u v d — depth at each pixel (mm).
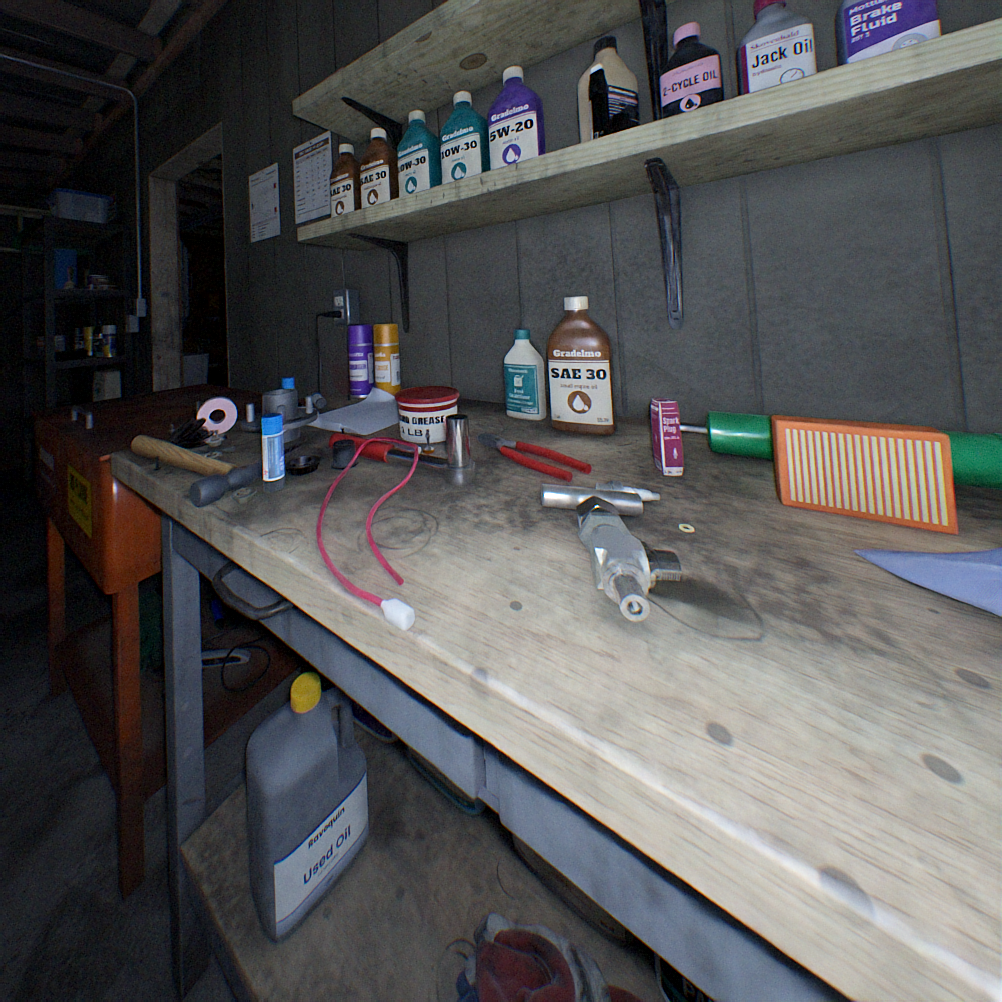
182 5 1984
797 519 368
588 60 786
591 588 291
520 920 543
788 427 391
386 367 978
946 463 335
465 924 542
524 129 716
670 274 688
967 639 234
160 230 2344
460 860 606
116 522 752
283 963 517
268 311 1513
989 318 491
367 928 543
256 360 1568
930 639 235
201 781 671
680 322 689
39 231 2464
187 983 637
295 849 546
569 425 655
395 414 833
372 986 496
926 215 521
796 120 448
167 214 2380
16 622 1480
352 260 1218
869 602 265
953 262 508
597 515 322
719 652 233
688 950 211
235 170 1673
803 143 517
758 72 520
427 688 249
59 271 2451
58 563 1190
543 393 745
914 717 192
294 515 423
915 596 269
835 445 372
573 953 475
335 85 905
